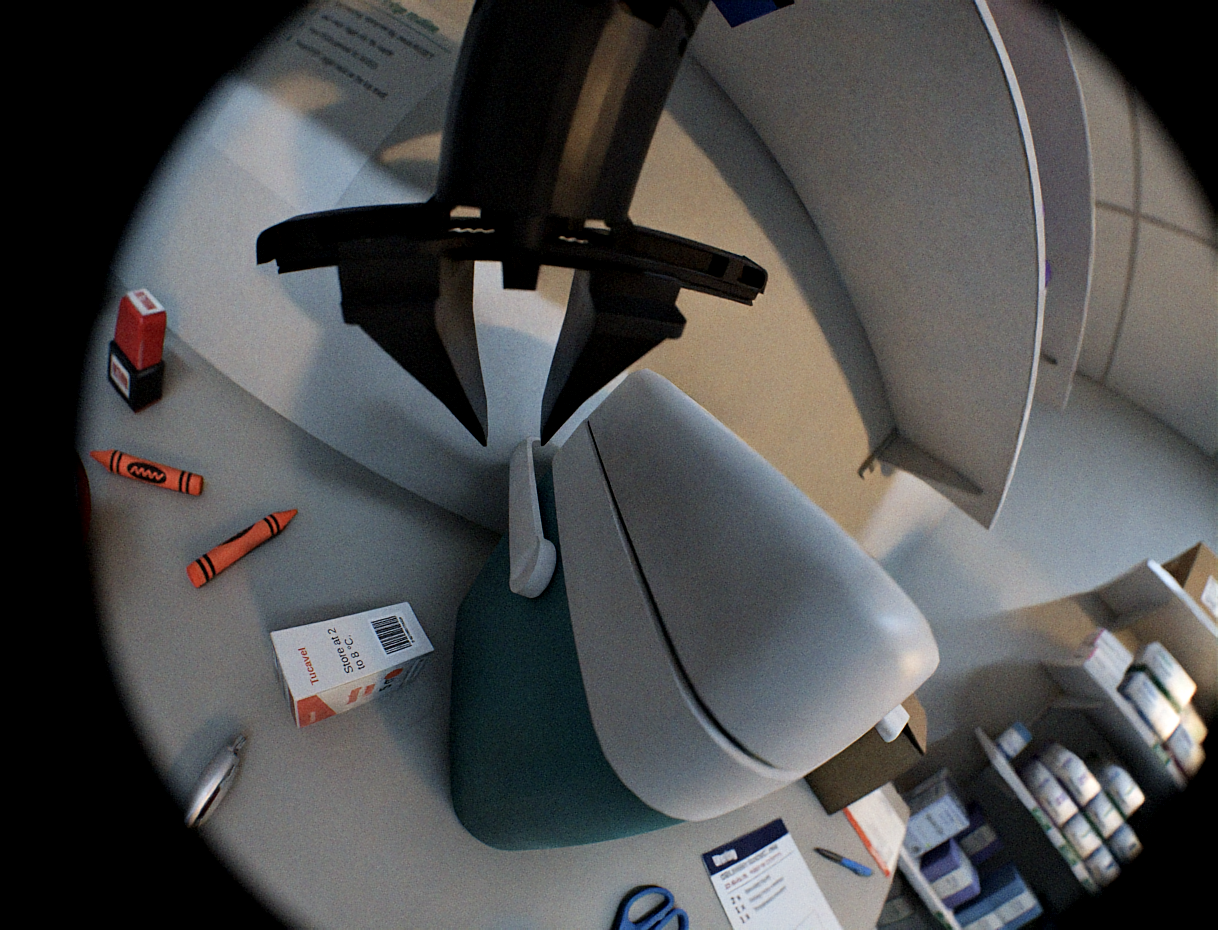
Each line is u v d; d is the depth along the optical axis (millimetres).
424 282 61
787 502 82
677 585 86
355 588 167
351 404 217
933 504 891
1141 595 289
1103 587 444
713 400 372
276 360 159
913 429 479
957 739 625
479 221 78
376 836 61
